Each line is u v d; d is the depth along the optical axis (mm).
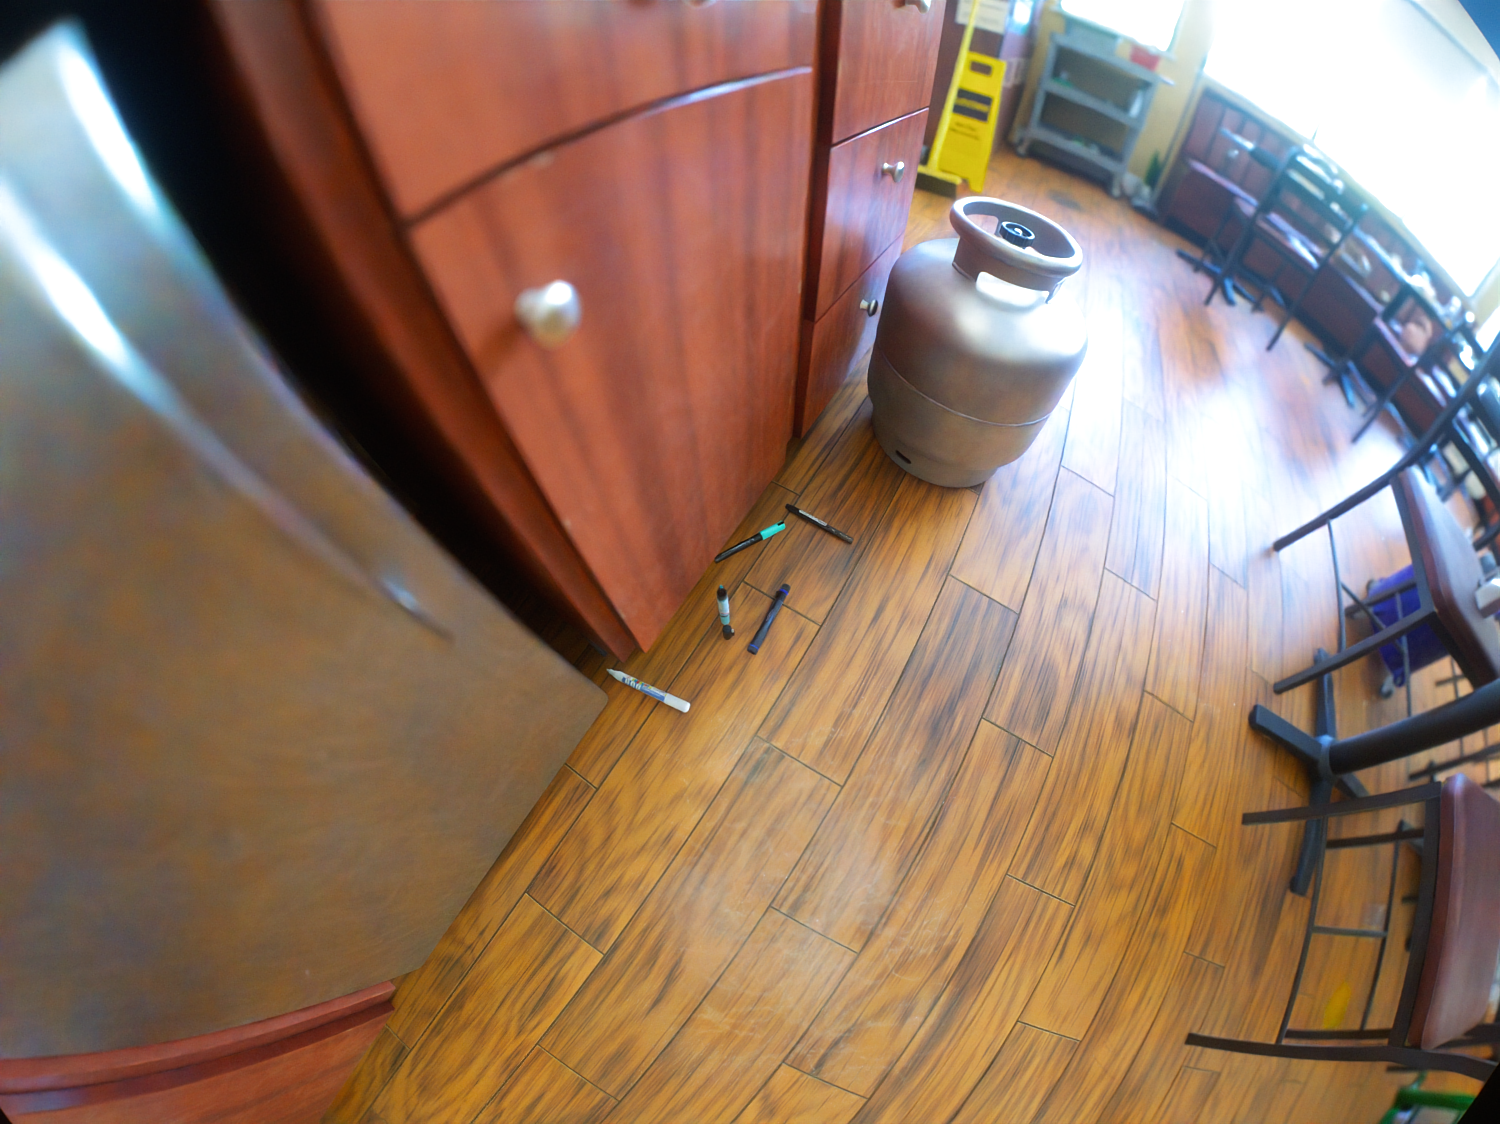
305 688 220
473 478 294
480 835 503
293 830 233
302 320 272
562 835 637
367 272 156
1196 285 1453
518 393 258
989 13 1004
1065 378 612
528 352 248
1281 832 513
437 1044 455
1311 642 688
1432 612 274
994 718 697
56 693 73
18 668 54
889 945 550
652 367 361
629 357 330
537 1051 470
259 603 177
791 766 682
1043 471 919
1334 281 1135
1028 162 2027
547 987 524
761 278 429
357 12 70
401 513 249
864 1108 423
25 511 54
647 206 259
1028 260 507
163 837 131
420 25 91
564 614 609
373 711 282
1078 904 542
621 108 195
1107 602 777
